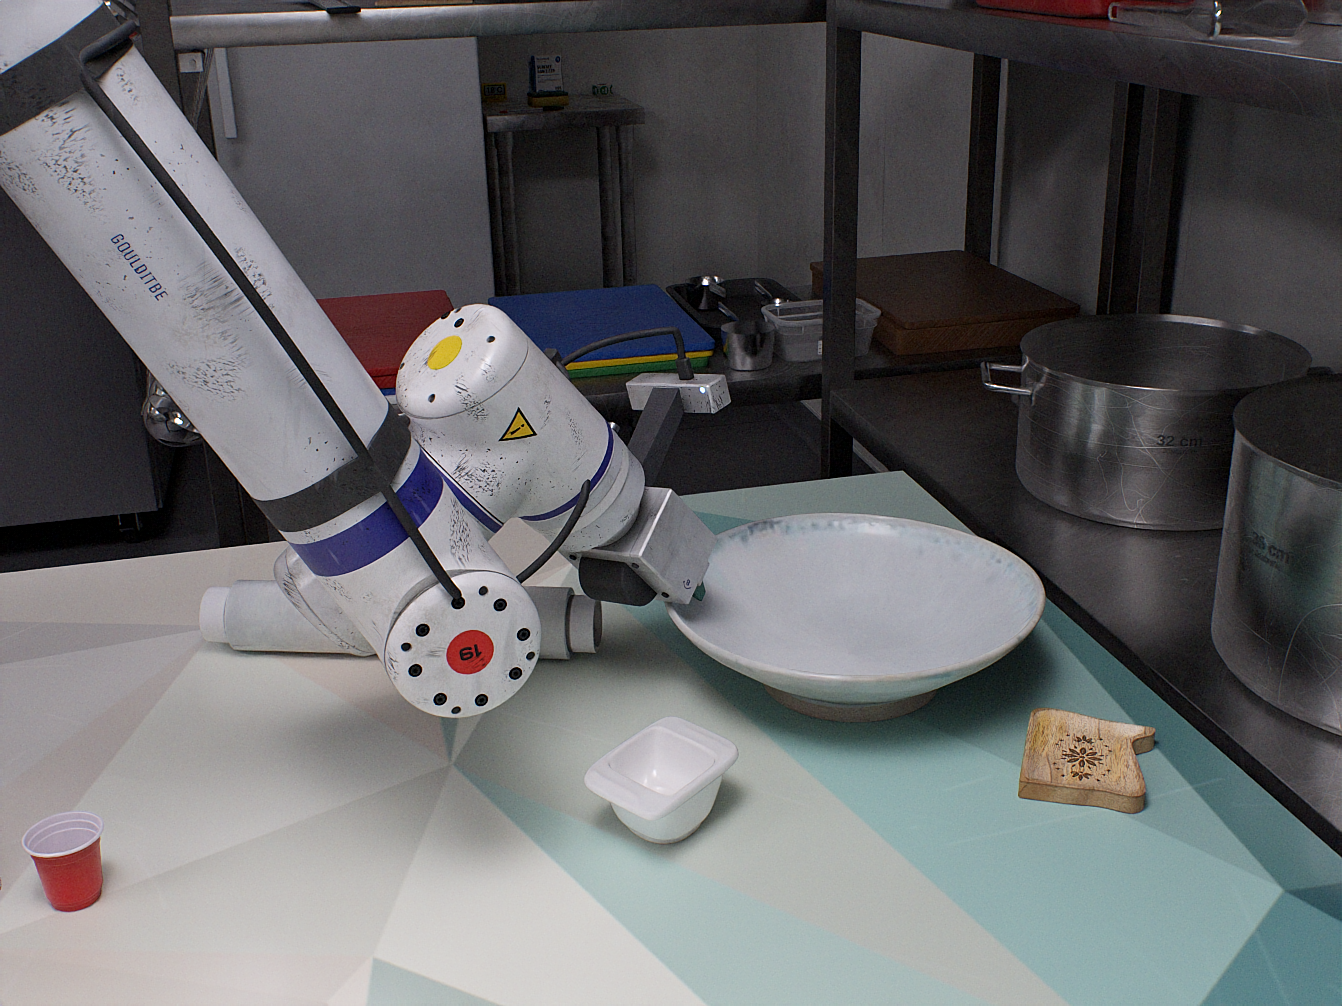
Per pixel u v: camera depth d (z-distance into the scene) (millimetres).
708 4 1974
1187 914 946
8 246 3041
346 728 1188
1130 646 1375
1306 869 987
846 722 1179
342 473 841
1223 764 1108
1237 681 1309
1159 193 2141
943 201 3009
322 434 832
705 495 1644
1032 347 1788
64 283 3093
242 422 817
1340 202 1838
